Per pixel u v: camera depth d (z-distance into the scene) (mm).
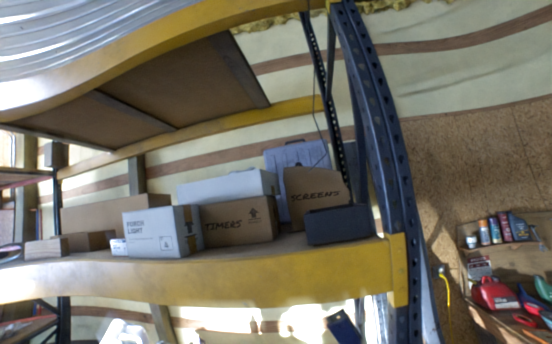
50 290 684
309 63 2046
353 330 693
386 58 1916
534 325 1140
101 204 1226
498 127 1530
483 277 1334
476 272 1453
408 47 1875
